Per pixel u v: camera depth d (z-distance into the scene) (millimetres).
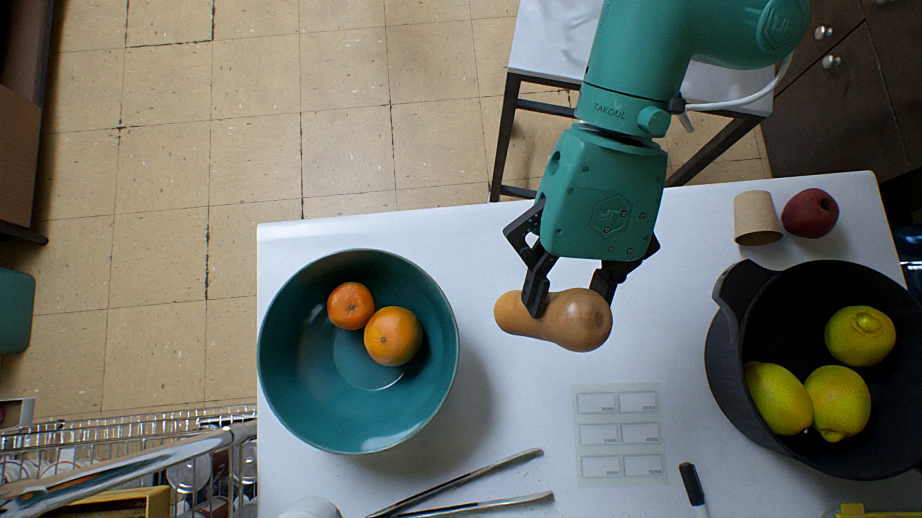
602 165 420
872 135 1272
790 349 730
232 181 1754
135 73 1846
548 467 700
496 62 1857
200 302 1662
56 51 1865
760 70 891
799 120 1530
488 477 697
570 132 441
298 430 613
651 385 724
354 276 711
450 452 705
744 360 726
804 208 724
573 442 708
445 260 765
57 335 1637
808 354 728
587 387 723
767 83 886
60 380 1606
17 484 370
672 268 762
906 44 1159
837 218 722
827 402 650
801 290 748
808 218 720
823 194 727
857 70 1300
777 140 1640
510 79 928
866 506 690
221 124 1802
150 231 1714
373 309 689
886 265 764
